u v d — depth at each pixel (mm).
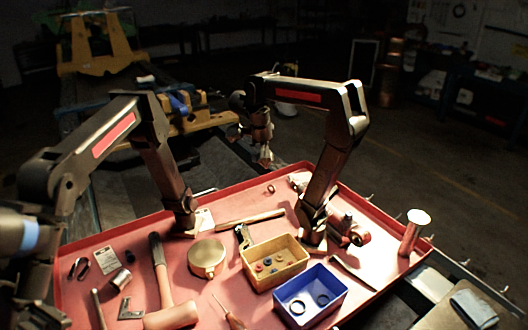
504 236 2139
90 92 2550
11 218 299
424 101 4404
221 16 7373
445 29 4274
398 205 2496
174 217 837
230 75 6137
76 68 2686
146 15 6616
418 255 787
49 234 347
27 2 5166
